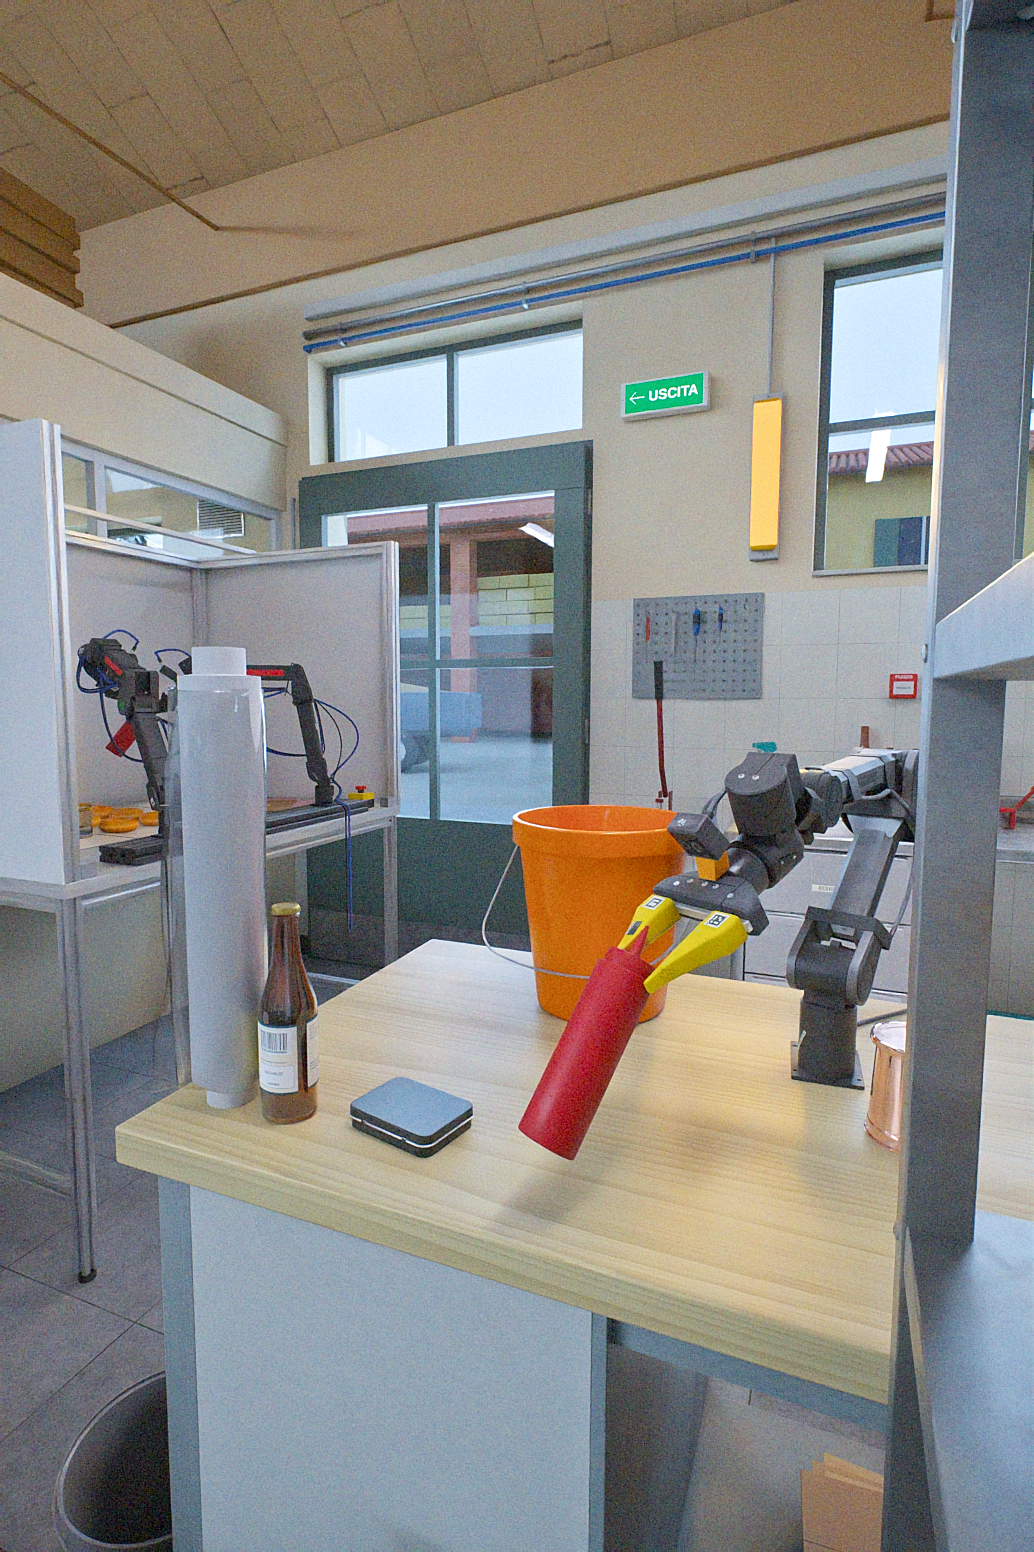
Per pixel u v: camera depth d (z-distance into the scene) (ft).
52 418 8.680
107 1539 3.764
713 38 9.340
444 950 4.548
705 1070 3.085
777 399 9.269
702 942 2.244
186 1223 2.667
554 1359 2.156
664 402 9.834
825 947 3.041
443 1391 2.310
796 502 9.508
